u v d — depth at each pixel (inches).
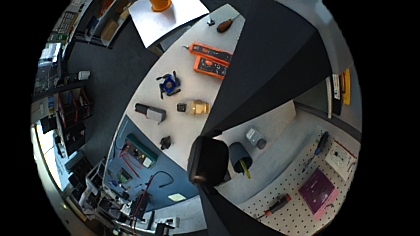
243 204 10.87
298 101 14.05
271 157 13.73
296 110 13.71
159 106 13.33
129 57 40.83
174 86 11.56
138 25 13.19
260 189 11.22
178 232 13.24
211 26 9.83
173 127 14.23
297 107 13.09
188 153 15.55
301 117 11.74
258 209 8.35
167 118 13.84
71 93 26.20
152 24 13.46
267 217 6.29
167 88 11.50
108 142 58.65
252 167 15.90
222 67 10.70
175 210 20.71
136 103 12.43
